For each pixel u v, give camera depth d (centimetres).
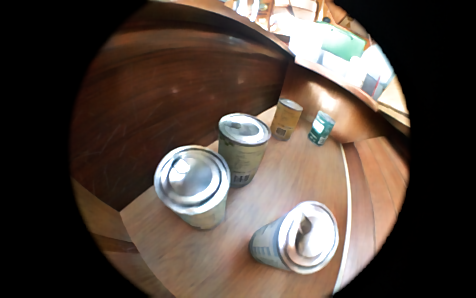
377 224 8.7
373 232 8.3
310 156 32.1
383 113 16.8
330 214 8.5
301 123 47.6
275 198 21.2
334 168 29.8
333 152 36.4
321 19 61.6
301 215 8.7
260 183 23.5
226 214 17.9
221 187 10.3
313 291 5.8
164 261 9.0
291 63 41.0
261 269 10.8
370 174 20.2
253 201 20.4
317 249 6.0
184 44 10.1
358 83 20.8
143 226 12.0
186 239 13.1
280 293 6.9
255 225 17.0
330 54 27.1
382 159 18.6
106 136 7.4
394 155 14.3
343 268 7.5
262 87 35.5
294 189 23.1
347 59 24.2
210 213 9.4
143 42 5.7
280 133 33.9
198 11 5.4
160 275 6.8
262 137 16.6
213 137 29.1
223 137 15.8
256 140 15.9
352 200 20.0
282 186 23.5
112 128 8.0
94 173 6.4
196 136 23.8
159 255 9.4
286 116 30.0
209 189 10.0
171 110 15.6
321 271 8.7
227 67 19.5
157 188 8.4
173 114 16.3
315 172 27.5
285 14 123.1
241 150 15.5
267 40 17.5
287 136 34.3
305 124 47.9
